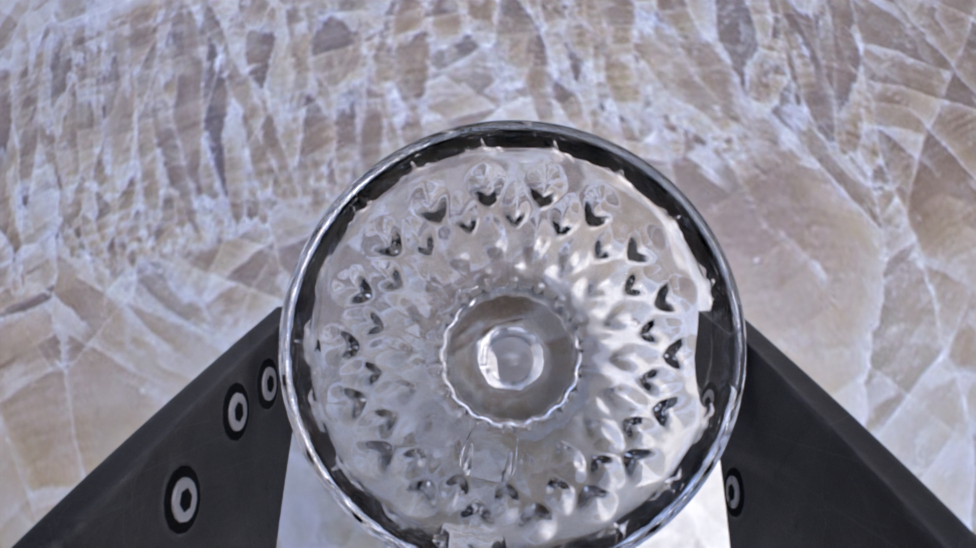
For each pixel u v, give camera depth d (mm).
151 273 168
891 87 170
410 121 173
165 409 64
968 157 165
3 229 174
